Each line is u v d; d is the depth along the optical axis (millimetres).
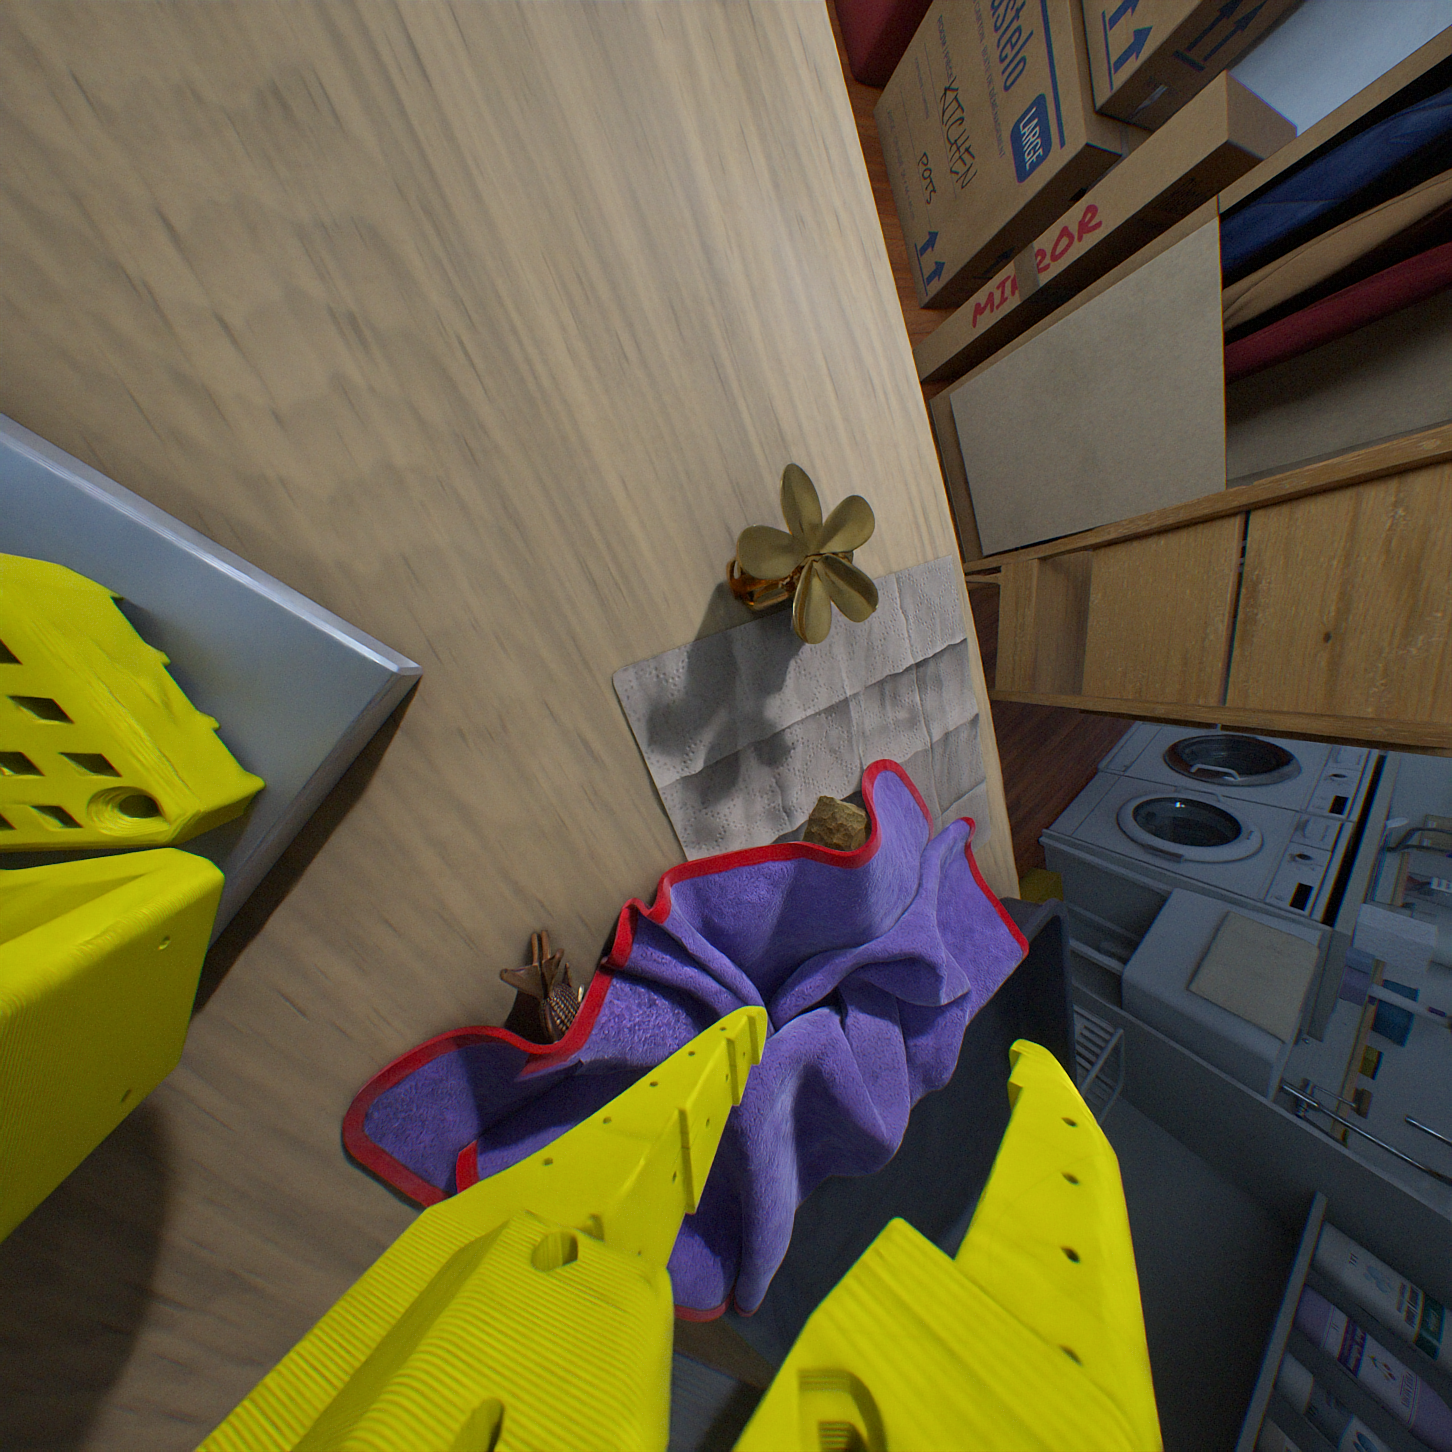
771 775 156
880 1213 232
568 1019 114
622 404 117
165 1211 89
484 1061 114
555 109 99
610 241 110
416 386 95
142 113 69
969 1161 279
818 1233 205
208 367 78
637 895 138
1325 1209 896
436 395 97
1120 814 1716
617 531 121
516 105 95
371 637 95
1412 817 1511
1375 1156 1045
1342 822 1323
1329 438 861
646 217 113
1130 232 743
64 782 55
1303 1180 915
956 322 1014
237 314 79
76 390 70
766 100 124
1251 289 639
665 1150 54
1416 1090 1113
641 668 129
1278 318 809
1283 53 711
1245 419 955
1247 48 738
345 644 82
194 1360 94
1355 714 431
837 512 123
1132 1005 1223
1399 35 621
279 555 87
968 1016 180
